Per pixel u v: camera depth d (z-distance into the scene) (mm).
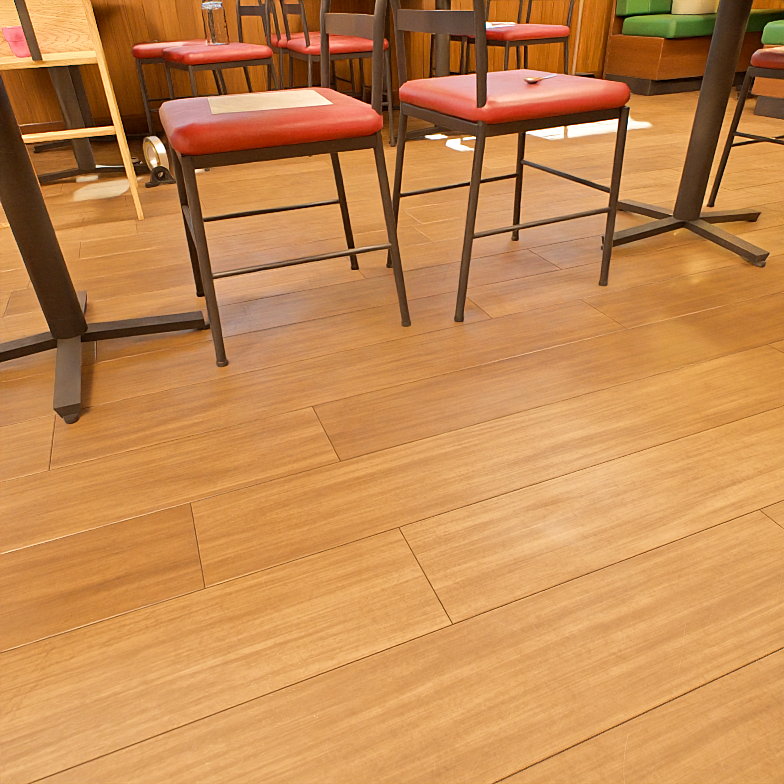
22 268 1860
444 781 616
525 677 706
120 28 3376
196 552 882
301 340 1410
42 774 636
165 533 916
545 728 656
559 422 1112
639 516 910
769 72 1828
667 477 979
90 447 1100
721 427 1083
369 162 2842
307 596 811
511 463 1021
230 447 1085
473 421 1123
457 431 1100
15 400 1239
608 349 1325
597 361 1285
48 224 1232
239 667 729
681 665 711
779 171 2463
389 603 797
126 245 2000
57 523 941
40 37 2175
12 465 1064
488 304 1533
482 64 1185
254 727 669
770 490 946
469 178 2543
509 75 1487
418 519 921
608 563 839
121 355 1380
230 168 2842
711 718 659
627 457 1024
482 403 1171
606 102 1324
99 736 666
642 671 707
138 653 749
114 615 797
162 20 3428
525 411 1144
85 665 738
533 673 709
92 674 728
